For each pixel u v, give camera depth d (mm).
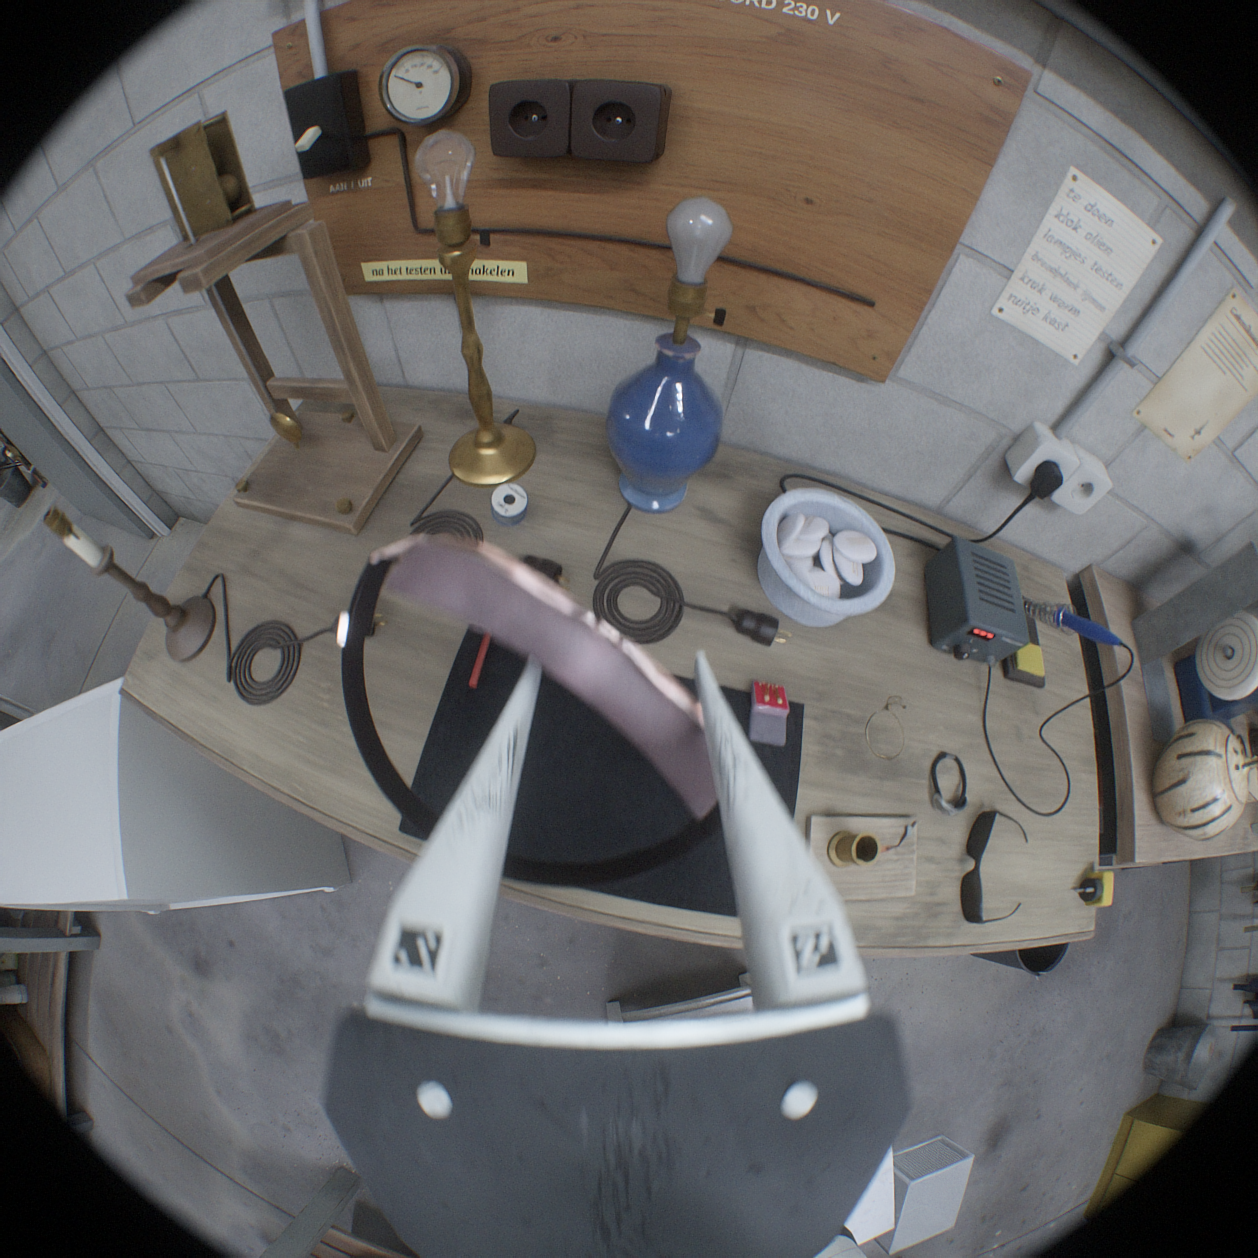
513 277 483
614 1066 58
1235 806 264
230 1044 686
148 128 199
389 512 584
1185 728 384
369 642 500
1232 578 340
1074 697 543
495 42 219
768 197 341
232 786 686
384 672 486
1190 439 337
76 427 834
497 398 705
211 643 474
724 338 530
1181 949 861
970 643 514
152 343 616
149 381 731
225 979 788
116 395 787
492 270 476
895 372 496
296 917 933
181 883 447
